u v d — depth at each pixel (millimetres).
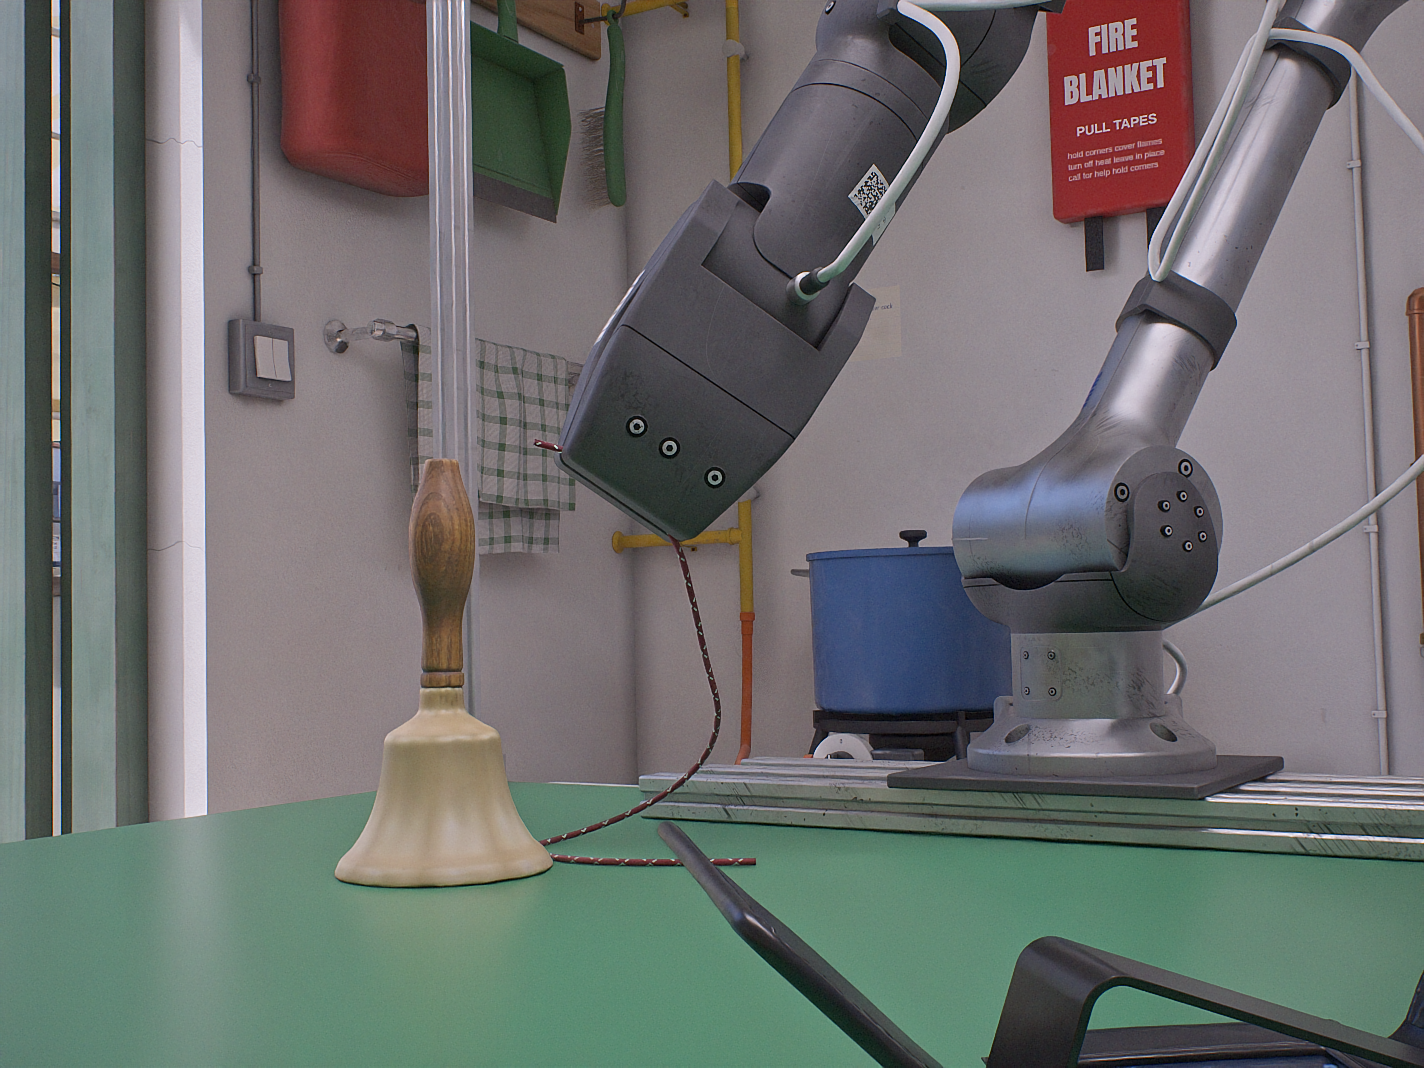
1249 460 2045
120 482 1807
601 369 625
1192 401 741
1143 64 2091
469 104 1023
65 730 1853
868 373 2318
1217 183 767
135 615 1816
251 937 507
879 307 2312
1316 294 2011
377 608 2019
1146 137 2086
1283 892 543
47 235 1879
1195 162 751
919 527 2270
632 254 2532
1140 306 743
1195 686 2069
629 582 2500
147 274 1853
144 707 1820
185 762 1793
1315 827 622
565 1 2401
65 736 1853
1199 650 2068
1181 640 2080
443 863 598
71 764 1846
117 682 1791
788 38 2404
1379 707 1948
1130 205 2095
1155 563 669
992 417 2221
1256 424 2042
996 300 2224
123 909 564
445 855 601
